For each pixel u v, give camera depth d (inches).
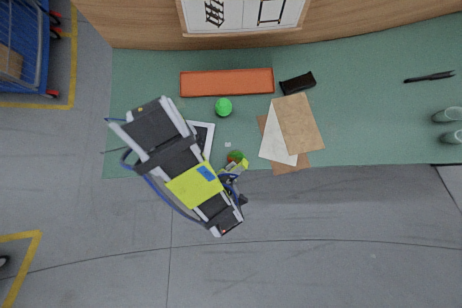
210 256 49.10
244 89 26.61
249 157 24.11
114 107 25.75
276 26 21.89
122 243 49.85
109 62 64.18
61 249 49.76
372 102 26.28
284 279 48.10
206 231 50.63
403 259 50.15
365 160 24.18
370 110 25.98
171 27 24.68
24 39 57.37
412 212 52.94
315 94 26.64
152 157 6.58
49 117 58.72
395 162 24.15
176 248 49.52
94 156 55.82
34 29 58.28
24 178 54.16
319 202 53.02
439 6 27.72
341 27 27.16
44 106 59.56
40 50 55.74
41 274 48.65
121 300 46.99
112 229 50.71
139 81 26.88
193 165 8.07
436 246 51.20
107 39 26.77
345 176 55.07
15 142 56.64
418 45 28.29
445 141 24.58
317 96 26.56
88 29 66.92
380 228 51.69
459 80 26.86
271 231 50.83
